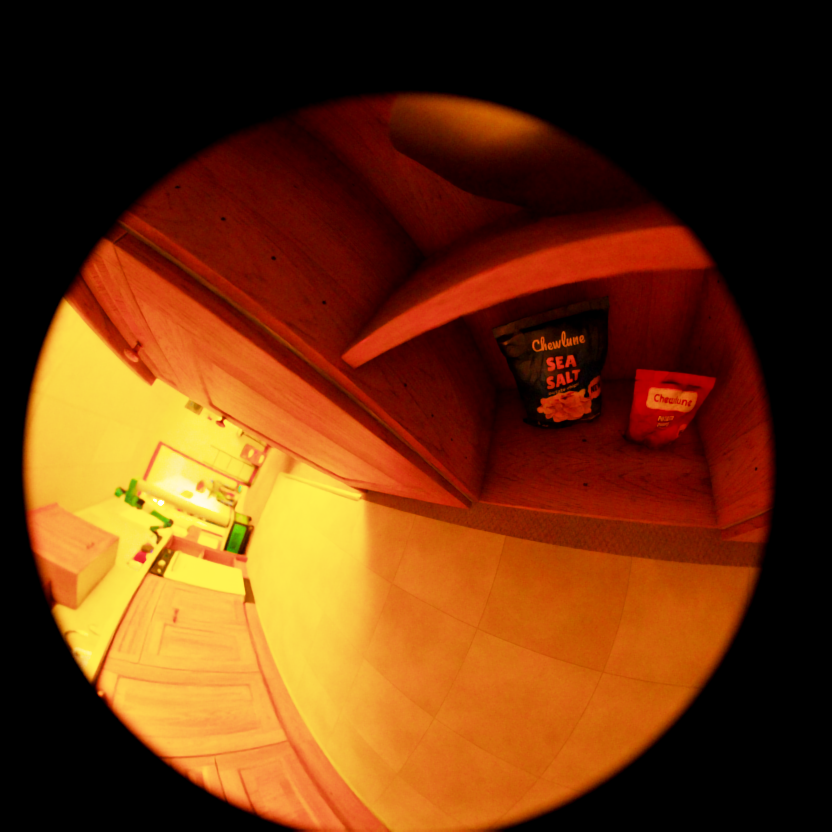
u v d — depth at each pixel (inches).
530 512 17.04
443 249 8.29
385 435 9.26
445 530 22.26
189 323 4.05
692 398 3.95
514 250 2.41
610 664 6.43
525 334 9.01
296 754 10.53
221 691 14.13
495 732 7.97
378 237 6.88
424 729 10.96
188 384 10.67
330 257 5.38
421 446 10.13
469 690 11.72
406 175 4.72
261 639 33.64
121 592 22.86
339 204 4.90
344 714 15.91
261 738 10.12
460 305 3.46
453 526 21.85
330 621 26.17
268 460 125.69
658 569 7.26
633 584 8.30
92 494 33.53
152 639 13.17
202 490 189.07
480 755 6.92
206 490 206.24
